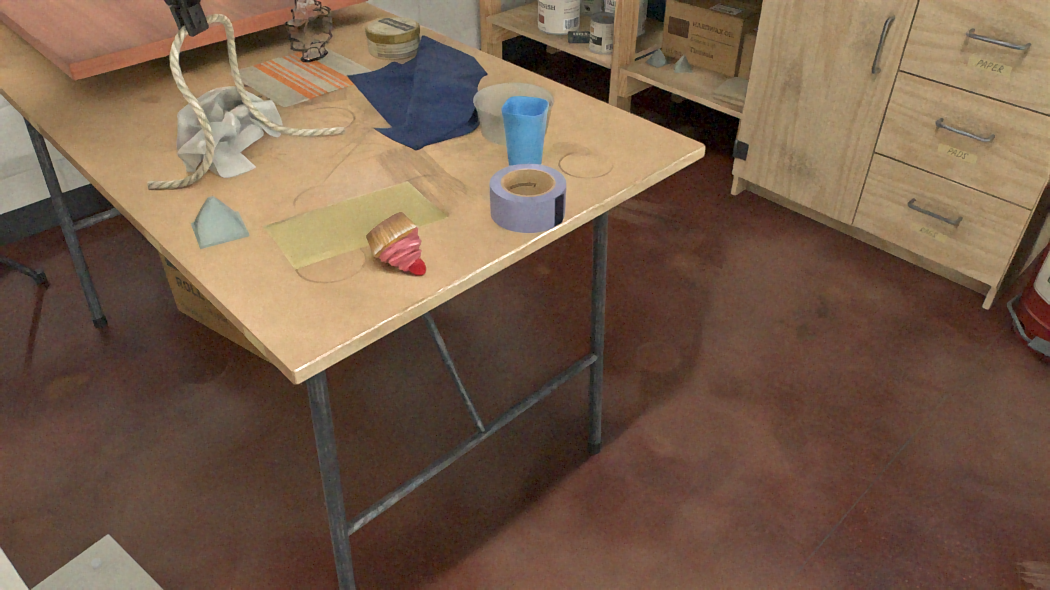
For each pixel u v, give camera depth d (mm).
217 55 1561
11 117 2302
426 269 1003
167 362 2028
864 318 2176
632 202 2650
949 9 1937
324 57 1549
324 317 928
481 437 1432
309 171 1199
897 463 1776
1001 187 2024
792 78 2324
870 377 1993
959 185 2100
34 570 1557
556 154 1244
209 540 1612
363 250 1036
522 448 1807
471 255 1028
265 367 2014
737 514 1667
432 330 1410
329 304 947
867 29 2104
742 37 2717
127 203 1125
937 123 2034
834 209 2406
